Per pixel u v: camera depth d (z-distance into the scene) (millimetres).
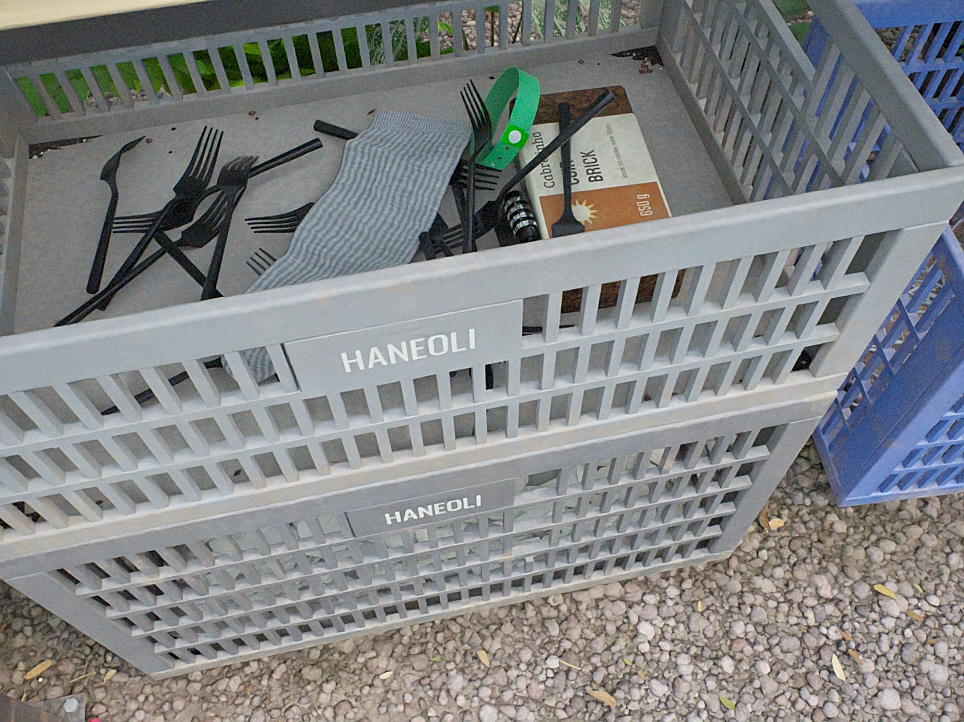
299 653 875
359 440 601
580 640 874
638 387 553
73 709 837
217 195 726
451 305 432
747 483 737
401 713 843
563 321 651
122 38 219
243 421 611
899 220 453
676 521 780
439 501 630
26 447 460
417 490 605
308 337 430
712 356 539
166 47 710
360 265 666
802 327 536
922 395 746
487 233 699
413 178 701
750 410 611
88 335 395
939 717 832
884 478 877
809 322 529
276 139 761
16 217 702
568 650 872
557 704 842
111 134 768
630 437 604
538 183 665
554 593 884
